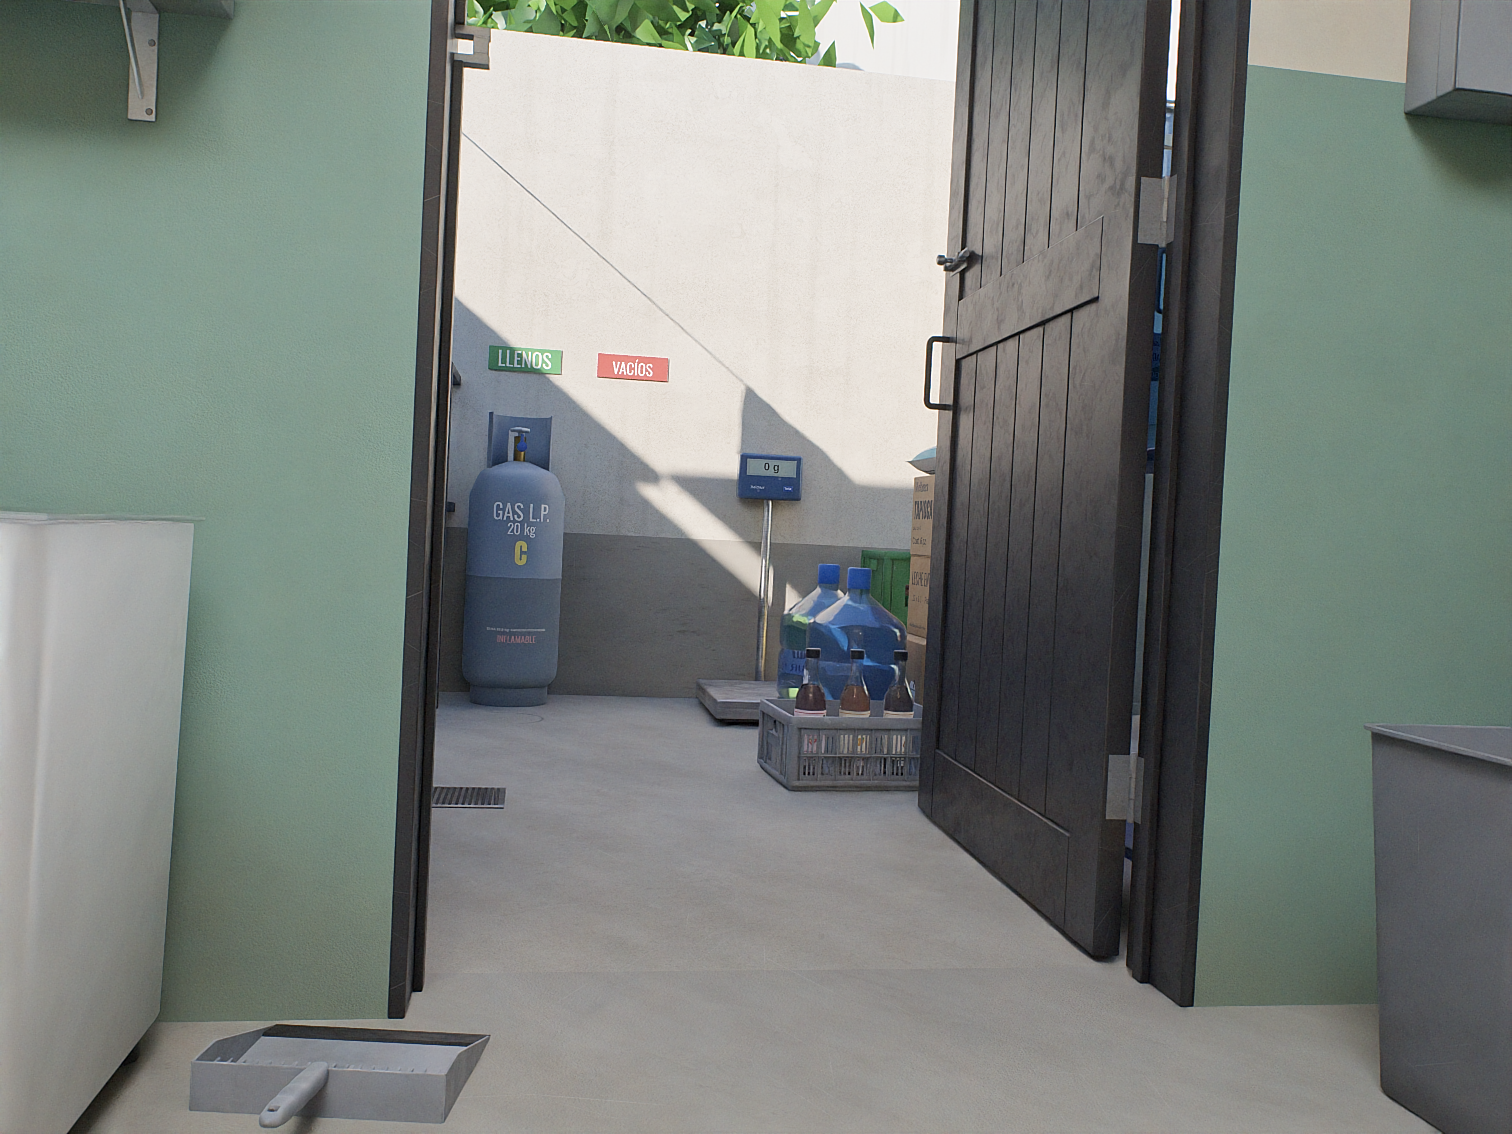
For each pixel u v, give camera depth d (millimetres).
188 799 1421
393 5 1433
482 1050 1384
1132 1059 1454
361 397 1440
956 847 2426
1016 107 2306
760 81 4366
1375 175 1642
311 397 1431
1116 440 1780
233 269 1413
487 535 3940
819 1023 1516
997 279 2345
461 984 1585
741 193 4366
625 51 4286
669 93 4315
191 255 1405
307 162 1423
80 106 1382
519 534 3932
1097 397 1854
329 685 1443
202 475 1414
